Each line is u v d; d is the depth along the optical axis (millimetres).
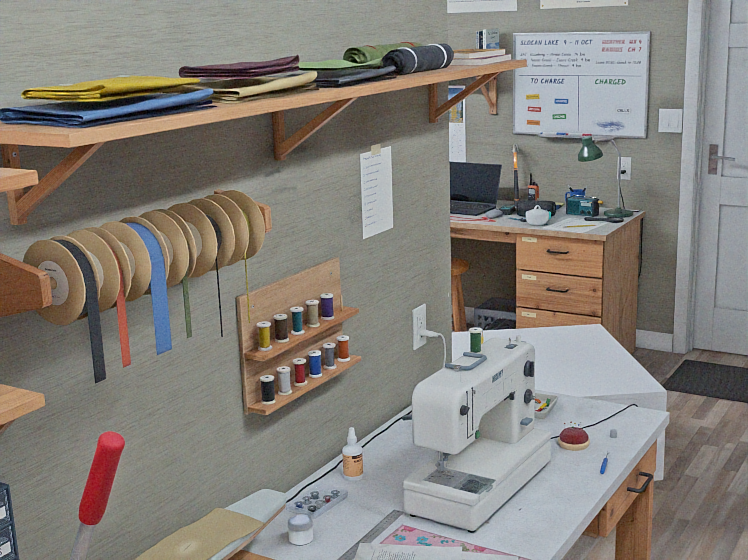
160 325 1719
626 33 5143
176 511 2056
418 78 2217
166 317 1730
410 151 2716
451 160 5823
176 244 1756
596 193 5440
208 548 1886
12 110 1573
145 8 1834
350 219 2497
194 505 2103
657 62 5115
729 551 3484
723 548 3504
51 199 1697
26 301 1562
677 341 5390
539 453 2379
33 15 1626
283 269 2281
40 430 1730
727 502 3816
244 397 2198
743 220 5176
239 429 2205
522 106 5522
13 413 1423
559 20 5318
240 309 2145
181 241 1748
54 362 1741
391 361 2750
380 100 2557
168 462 2019
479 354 2284
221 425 2151
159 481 2002
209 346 2089
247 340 2176
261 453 2284
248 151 2129
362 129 2500
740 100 5046
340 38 2376
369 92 2053
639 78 5168
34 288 1546
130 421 1915
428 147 2799
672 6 5015
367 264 2589
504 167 5674
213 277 2076
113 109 1504
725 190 5173
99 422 1846
